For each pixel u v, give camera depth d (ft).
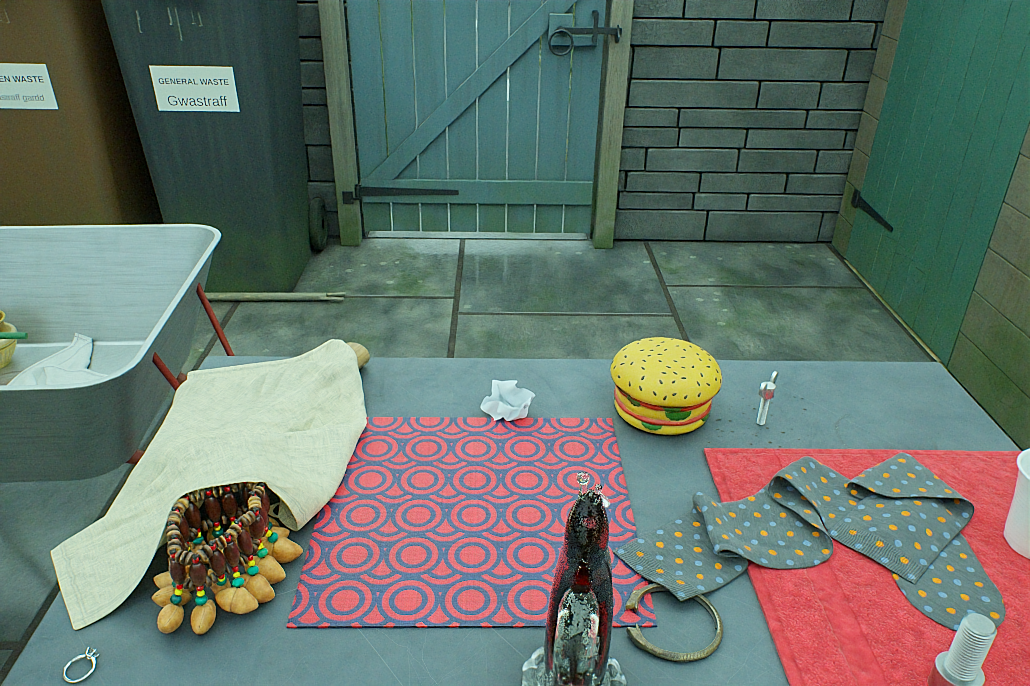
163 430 2.597
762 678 1.837
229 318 8.590
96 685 1.791
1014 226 6.853
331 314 8.697
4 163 8.170
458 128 9.716
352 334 8.320
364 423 2.611
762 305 9.062
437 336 8.315
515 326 8.532
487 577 2.082
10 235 5.263
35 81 7.733
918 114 8.428
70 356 5.271
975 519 2.297
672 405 2.534
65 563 2.097
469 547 2.175
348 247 10.303
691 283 9.539
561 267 9.874
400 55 9.289
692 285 9.504
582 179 10.051
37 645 1.882
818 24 9.360
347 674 1.827
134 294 5.393
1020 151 6.776
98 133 8.096
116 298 5.390
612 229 10.267
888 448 2.607
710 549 2.181
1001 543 2.214
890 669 1.848
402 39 9.202
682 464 2.516
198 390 2.787
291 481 2.200
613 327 8.548
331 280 9.440
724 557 2.155
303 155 9.337
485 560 2.134
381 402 2.788
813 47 9.567
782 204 10.446
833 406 2.814
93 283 5.360
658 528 2.254
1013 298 6.856
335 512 2.287
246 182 8.309
